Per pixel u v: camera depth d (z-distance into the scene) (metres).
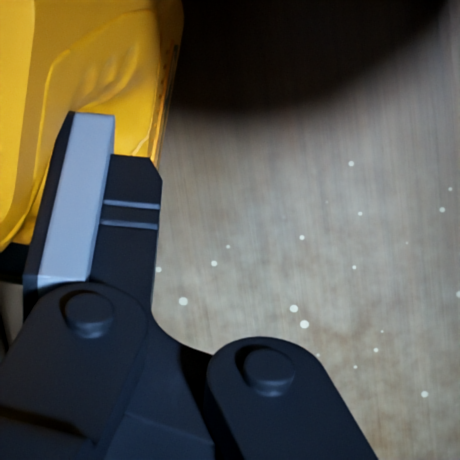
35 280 0.134
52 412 0.116
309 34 0.282
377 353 0.311
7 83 0.131
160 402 0.126
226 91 0.289
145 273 0.142
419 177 0.293
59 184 0.147
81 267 0.135
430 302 0.305
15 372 0.120
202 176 0.297
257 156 0.294
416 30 0.280
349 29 0.281
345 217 0.298
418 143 0.290
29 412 0.116
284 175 0.296
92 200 0.145
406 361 0.312
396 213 0.297
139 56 0.203
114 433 0.121
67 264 0.136
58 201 0.145
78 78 0.157
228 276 0.307
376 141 0.291
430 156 0.291
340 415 0.120
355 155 0.292
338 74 0.285
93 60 0.164
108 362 0.122
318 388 0.122
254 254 0.304
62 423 0.115
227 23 0.283
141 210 0.152
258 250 0.304
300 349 0.127
